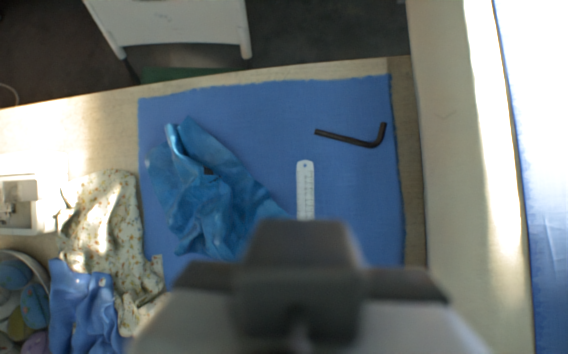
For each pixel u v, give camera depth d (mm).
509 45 256
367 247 428
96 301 485
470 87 264
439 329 61
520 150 252
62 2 1478
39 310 492
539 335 242
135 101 518
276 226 83
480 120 260
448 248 282
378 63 433
